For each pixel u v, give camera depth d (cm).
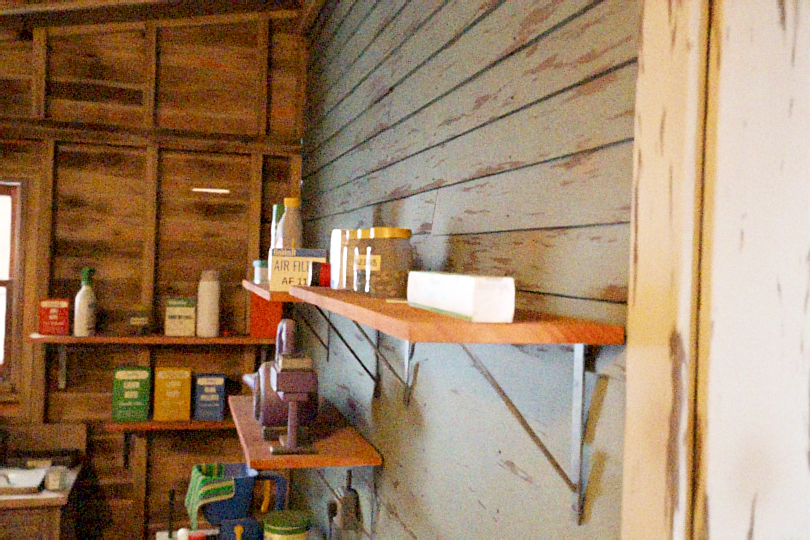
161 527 350.7
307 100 351.2
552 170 115.6
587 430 101.6
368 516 212.9
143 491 339.7
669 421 80.8
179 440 352.3
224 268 356.6
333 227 279.5
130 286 346.9
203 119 354.1
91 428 343.6
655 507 82.7
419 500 169.0
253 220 350.5
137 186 347.6
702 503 78.9
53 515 282.9
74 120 332.7
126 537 347.4
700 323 80.0
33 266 328.9
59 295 340.3
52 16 334.7
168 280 351.1
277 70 362.1
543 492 112.7
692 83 80.2
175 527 352.1
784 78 80.3
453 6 161.4
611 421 96.6
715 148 78.8
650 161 85.7
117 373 322.9
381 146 215.9
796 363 80.9
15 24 331.3
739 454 79.4
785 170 80.4
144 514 349.1
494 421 132.6
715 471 78.8
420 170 178.9
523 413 119.9
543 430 115.6
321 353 294.9
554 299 113.6
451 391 154.4
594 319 102.0
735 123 79.0
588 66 104.7
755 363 79.8
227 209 356.9
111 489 345.7
